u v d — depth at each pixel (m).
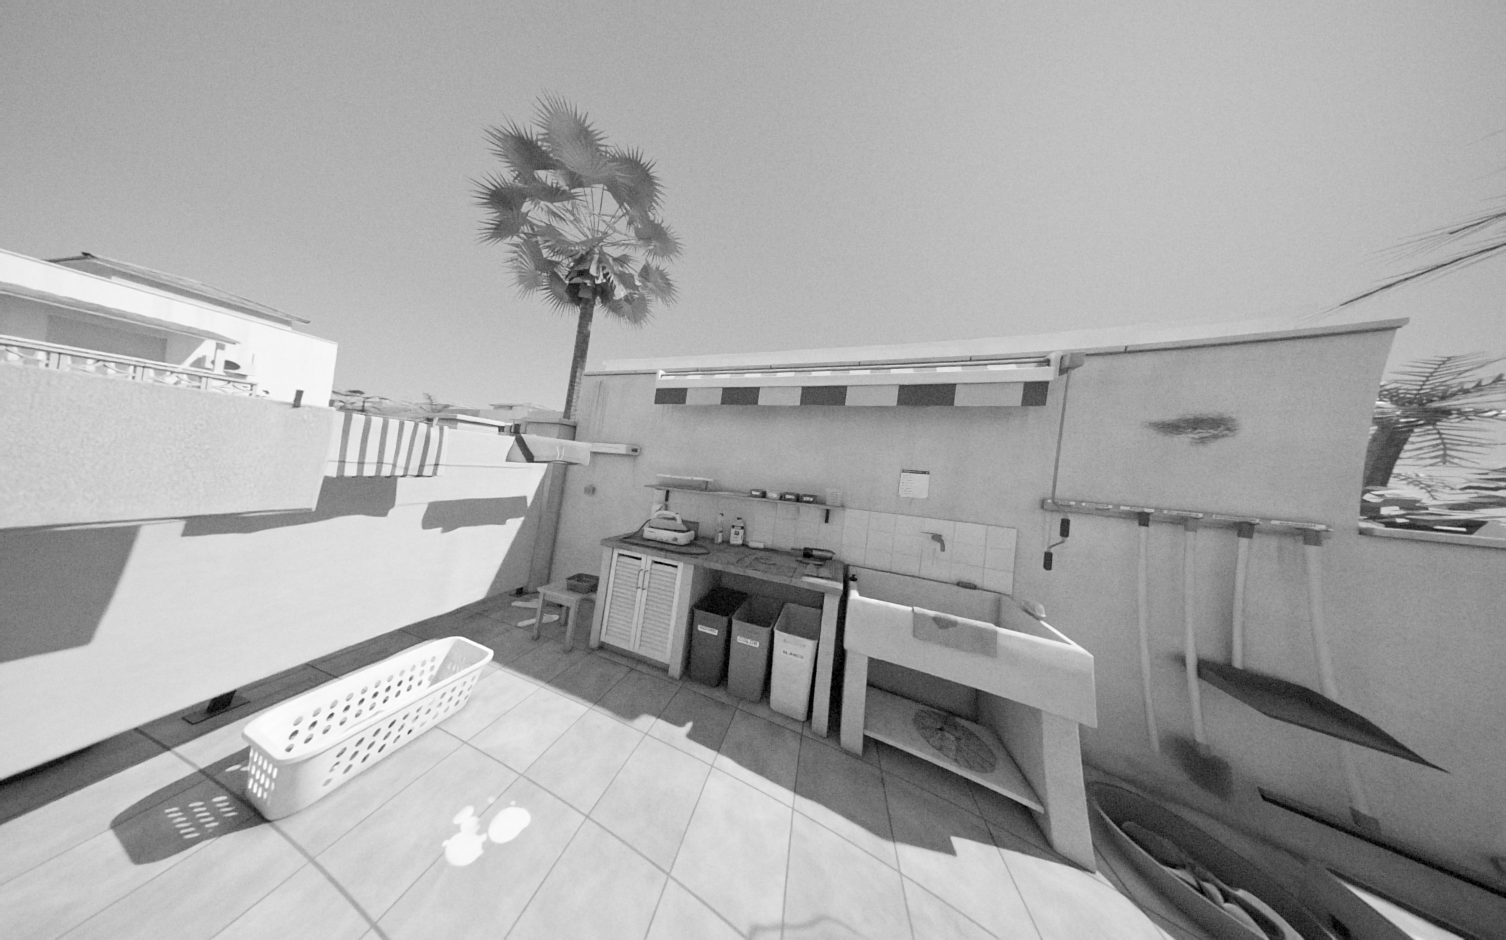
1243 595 1.497
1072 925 1.119
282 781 1.167
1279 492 1.516
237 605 1.304
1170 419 1.622
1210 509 1.564
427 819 1.165
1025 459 1.782
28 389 0.833
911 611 1.406
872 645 1.445
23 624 1.070
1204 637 1.552
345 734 1.204
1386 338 1.487
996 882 1.162
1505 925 1.401
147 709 1.230
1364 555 1.456
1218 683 1.451
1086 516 1.686
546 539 2.848
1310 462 1.501
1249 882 1.289
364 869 1.069
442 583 1.853
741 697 1.744
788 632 2.049
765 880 1.068
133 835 1.199
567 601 2.051
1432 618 1.418
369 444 1.372
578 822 1.157
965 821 1.304
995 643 1.296
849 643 1.478
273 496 1.072
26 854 1.195
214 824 1.198
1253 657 1.515
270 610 1.363
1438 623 1.415
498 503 2.087
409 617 1.748
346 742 1.228
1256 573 1.520
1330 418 1.499
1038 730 1.308
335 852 1.106
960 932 1.048
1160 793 1.587
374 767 1.319
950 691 1.830
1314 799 1.480
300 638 1.443
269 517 1.320
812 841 1.167
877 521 2.003
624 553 2.043
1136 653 1.610
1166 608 1.587
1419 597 1.425
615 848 1.102
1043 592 1.721
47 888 1.119
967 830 1.278
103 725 1.187
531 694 1.661
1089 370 1.727
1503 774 1.390
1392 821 1.441
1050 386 1.772
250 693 1.671
